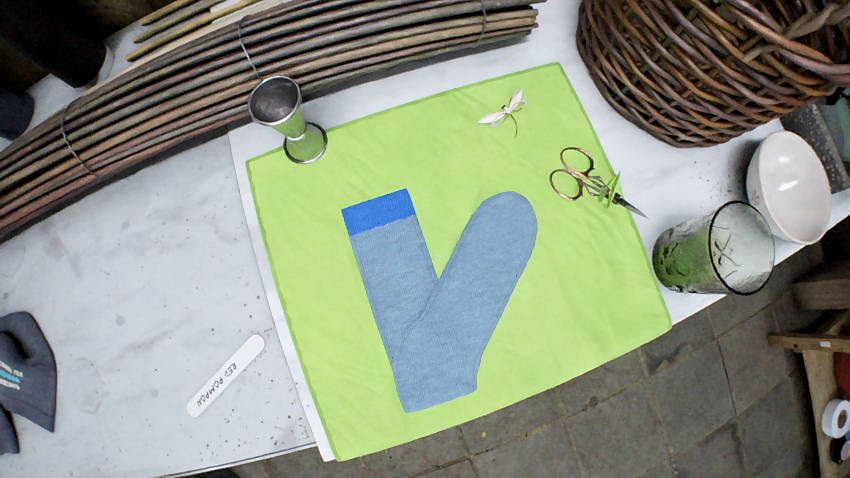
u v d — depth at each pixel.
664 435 1.216
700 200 0.372
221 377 0.338
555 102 0.384
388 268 0.351
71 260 0.354
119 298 0.349
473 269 0.352
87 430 0.322
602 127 0.382
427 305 0.343
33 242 0.356
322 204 0.362
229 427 0.331
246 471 1.174
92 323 0.343
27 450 0.311
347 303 0.348
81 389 0.330
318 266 0.353
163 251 0.358
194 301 0.351
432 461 1.199
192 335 0.345
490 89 0.385
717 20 0.209
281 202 0.362
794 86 0.218
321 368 0.337
